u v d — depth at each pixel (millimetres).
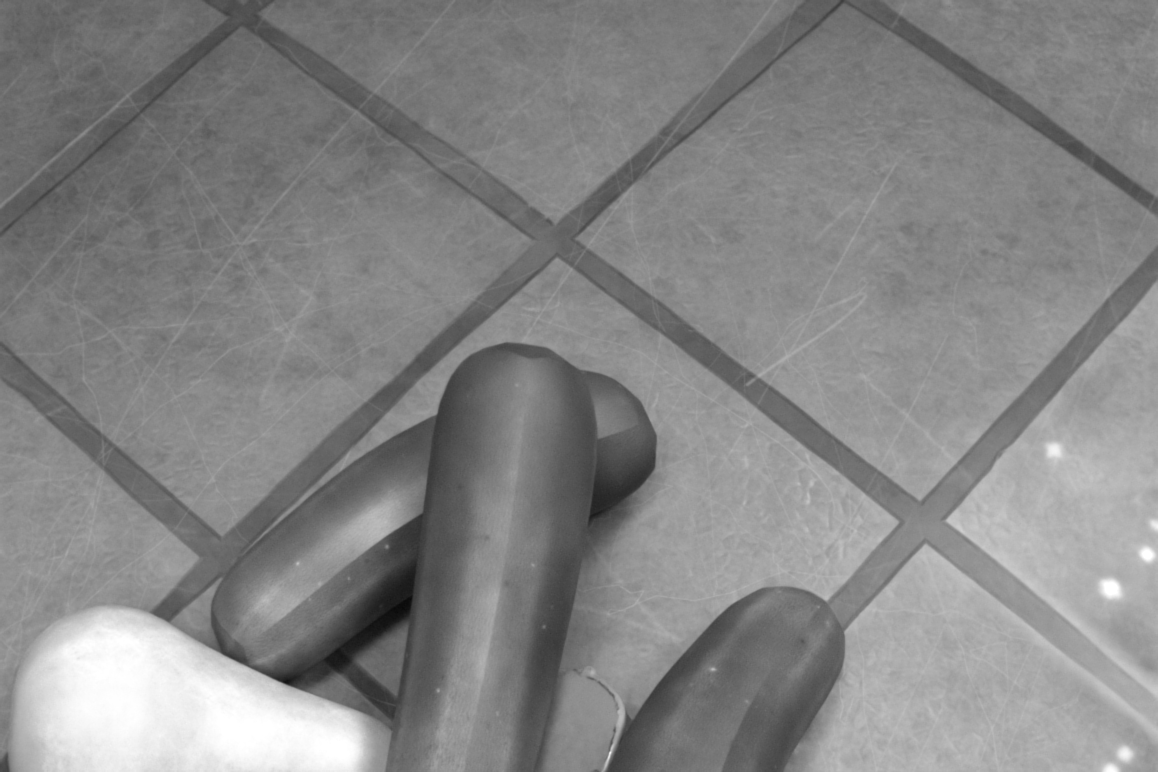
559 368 543
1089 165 670
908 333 647
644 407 638
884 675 609
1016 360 644
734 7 691
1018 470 631
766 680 551
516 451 536
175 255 658
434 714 539
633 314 649
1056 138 673
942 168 669
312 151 671
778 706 551
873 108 677
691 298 651
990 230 660
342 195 665
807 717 567
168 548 623
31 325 649
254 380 642
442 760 534
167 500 628
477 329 647
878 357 644
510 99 678
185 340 647
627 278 653
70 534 624
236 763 556
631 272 654
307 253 657
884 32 688
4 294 654
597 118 675
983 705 605
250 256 657
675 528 624
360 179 667
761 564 620
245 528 625
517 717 542
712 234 659
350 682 608
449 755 535
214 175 668
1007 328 648
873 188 665
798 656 563
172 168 669
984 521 625
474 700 537
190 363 644
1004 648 611
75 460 633
